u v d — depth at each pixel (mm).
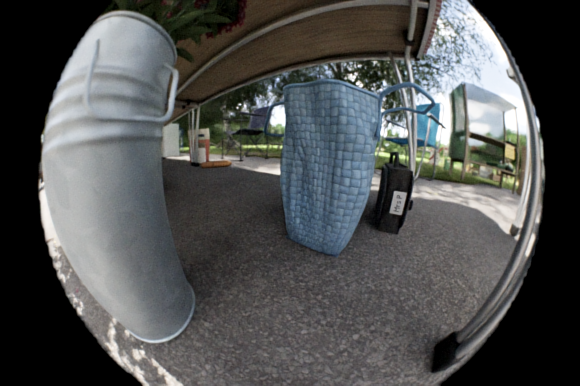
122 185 61
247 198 579
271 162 1812
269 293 183
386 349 79
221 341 97
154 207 97
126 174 65
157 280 84
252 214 445
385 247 283
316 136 235
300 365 79
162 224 109
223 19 116
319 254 279
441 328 68
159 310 75
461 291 105
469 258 164
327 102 200
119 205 59
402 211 319
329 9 258
